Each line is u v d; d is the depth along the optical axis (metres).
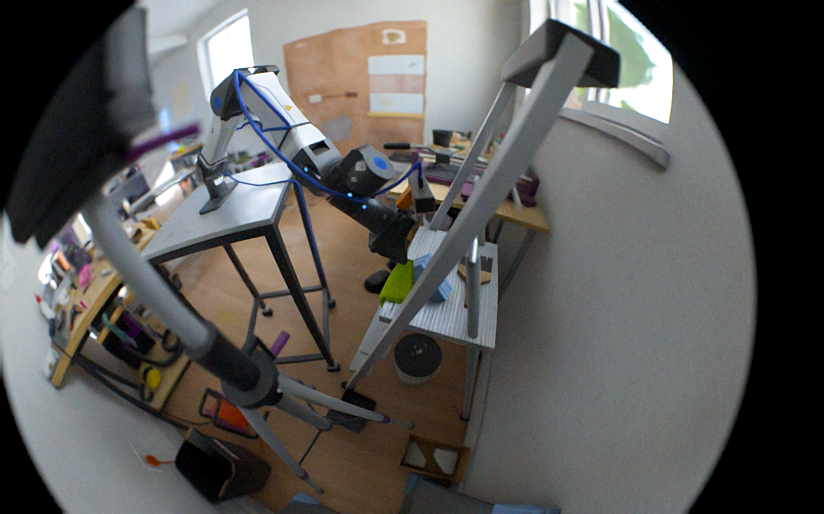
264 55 1.399
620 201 0.263
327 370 1.090
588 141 0.356
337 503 0.707
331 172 0.314
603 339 0.290
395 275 0.493
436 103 1.537
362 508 0.693
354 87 1.622
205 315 1.374
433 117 1.654
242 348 0.228
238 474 0.536
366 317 1.340
